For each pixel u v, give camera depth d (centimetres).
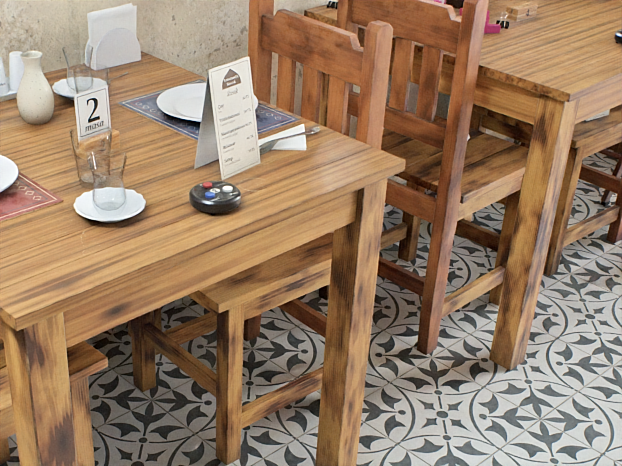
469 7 205.7
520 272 234.3
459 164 225.6
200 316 243.3
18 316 128.5
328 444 207.0
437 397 237.9
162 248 145.0
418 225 289.5
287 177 167.1
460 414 232.5
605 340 260.6
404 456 219.2
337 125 204.5
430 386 241.6
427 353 252.7
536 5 252.6
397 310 271.1
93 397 235.0
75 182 163.6
